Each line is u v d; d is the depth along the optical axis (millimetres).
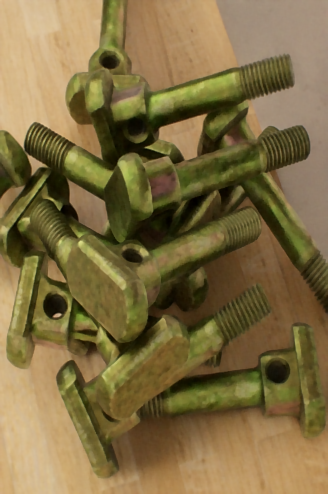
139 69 495
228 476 413
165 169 406
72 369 399
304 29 510
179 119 432
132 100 429
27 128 479
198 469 414
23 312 411
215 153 416
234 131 440
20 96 486
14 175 440
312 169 476
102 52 478
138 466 414
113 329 379
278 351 419
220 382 415
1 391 425
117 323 377
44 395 425
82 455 415
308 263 437
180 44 502
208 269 451
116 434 401
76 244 385
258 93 425
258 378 416
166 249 396
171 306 443
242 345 437
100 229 458
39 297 415
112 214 416
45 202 424
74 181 437
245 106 436
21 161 438
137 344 383
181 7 511
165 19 508
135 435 419
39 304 414
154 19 508
